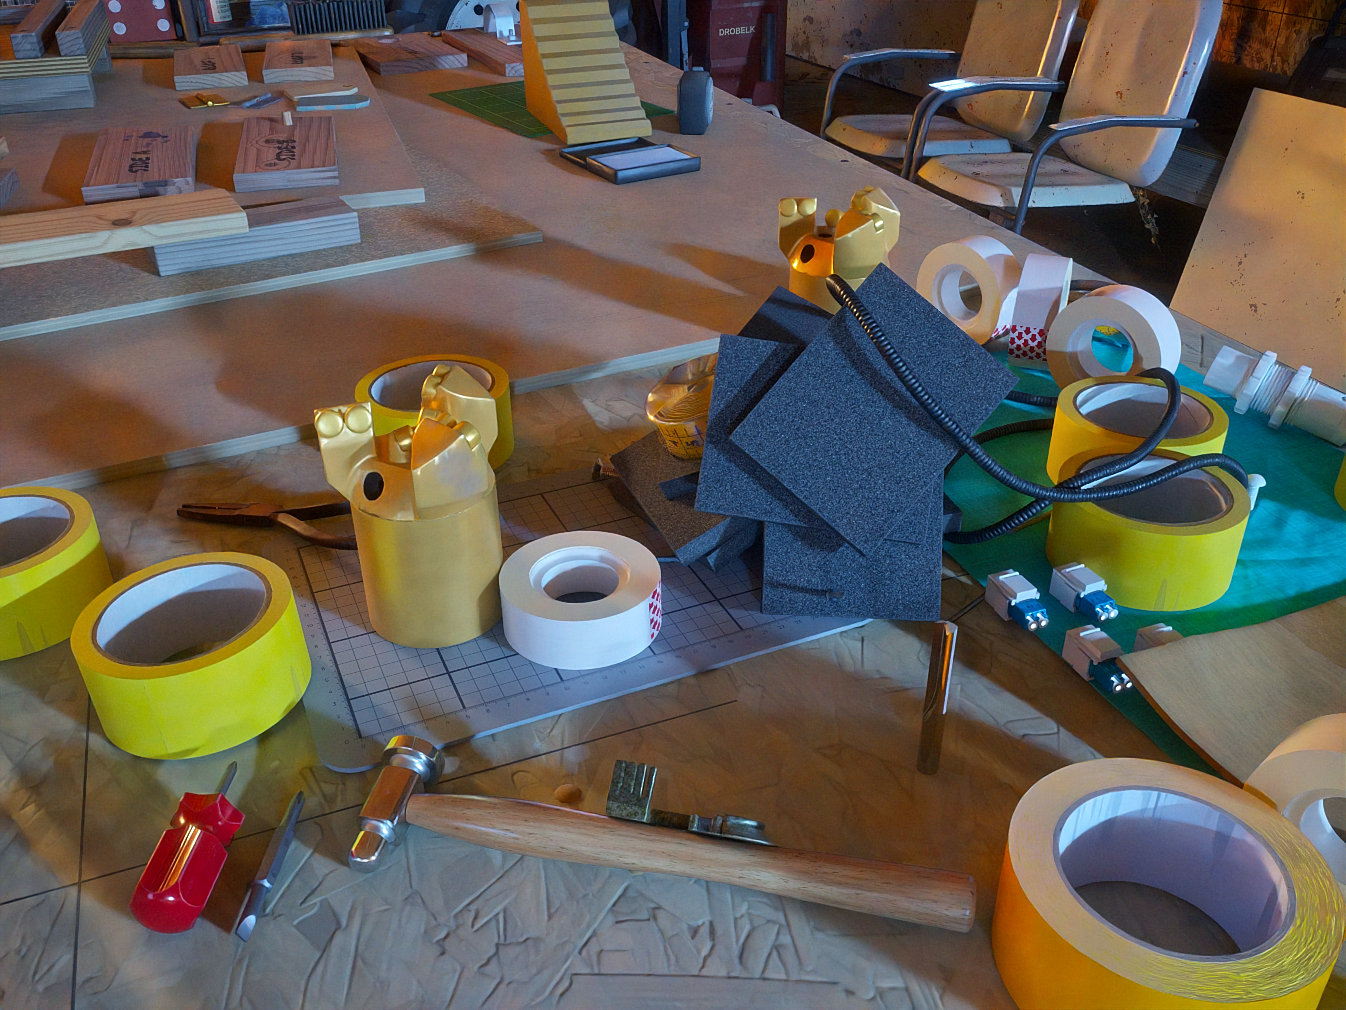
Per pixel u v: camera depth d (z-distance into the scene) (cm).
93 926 47.5
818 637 62.9
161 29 411.8
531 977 45.2
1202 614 64.2
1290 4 413.0
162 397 86.4
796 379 61.1
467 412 61.2
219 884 49.3
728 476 62.0
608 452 81.0
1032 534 71.2
